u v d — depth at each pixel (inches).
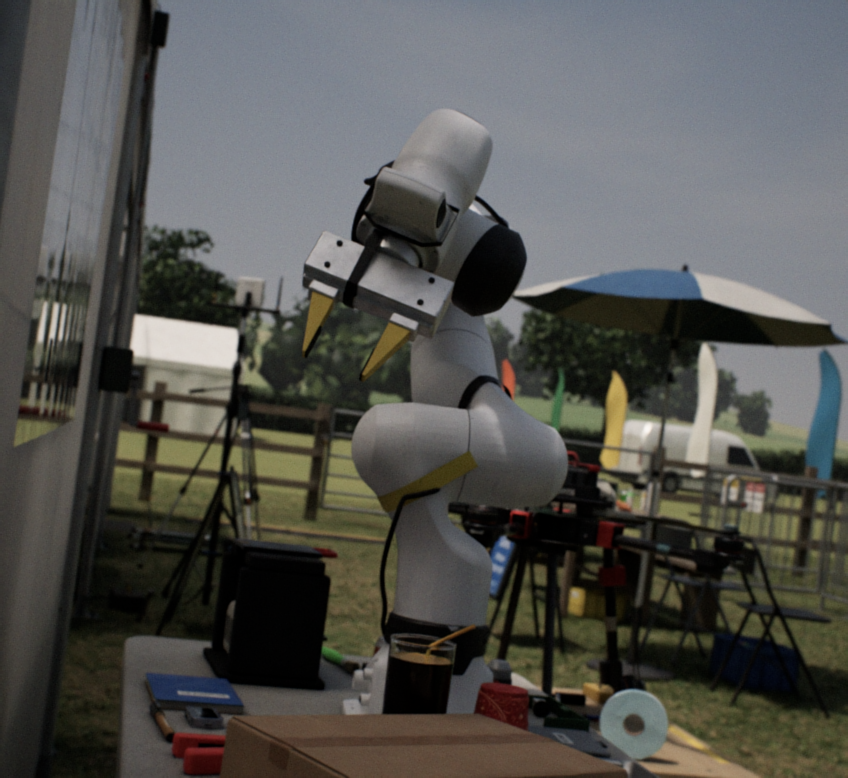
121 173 147.58
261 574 71.58
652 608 407.66
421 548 63.07
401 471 62.74
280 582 71.86
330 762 42.46
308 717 48.63
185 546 409.98
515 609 126.34
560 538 117.80
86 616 257.75
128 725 59.54
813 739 235.39
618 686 121.79
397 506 62.57
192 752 52.96
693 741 120.07
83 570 261.76
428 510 62.69
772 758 215.16
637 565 419.21
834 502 467.91
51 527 106.91
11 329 52.89
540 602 385.76
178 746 55.20
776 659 289.83
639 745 109.67
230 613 75.21
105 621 260.46
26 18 31.94
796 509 612.90
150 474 557.91
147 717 61.46
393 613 64.46
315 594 72.36
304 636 72.24
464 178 53.75
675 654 297.84
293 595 72.05
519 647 296.35
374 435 62.81
